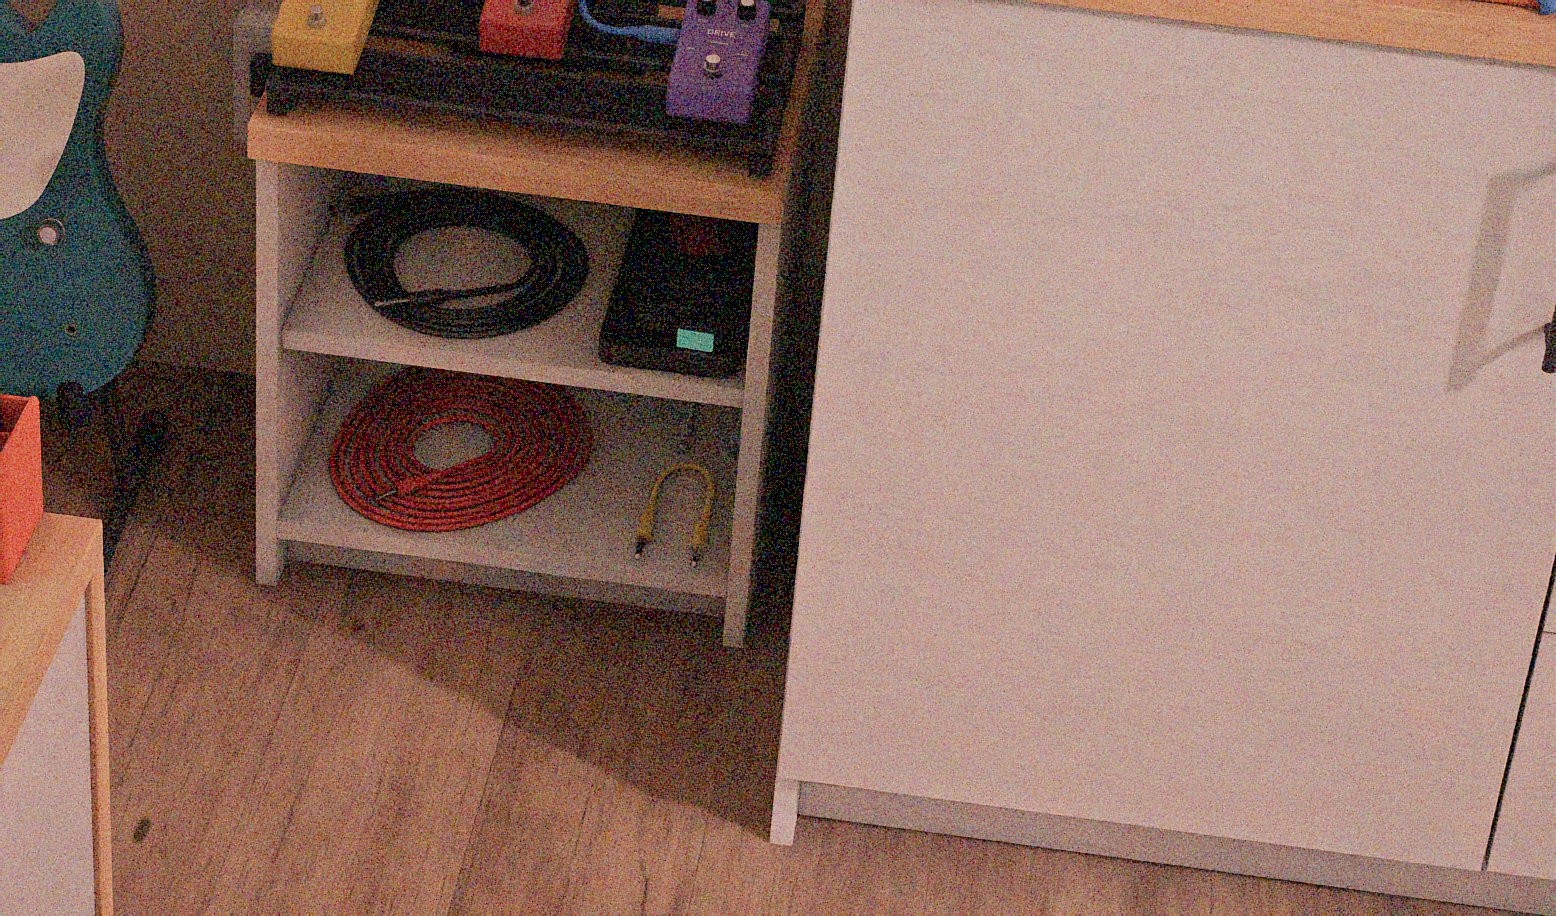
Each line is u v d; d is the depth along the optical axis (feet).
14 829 6.939
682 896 9.437
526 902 9.369
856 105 8.368
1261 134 8.295
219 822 9.529
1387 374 8.596
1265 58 8.192
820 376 8.769
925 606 9.096
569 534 10.331
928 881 9.565
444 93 9.491
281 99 9.487
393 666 10.133
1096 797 9.358
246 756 9.760
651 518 10.364
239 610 10.287
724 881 9.499
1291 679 9.094
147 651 10.099
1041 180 8.420
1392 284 8.465
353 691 10.027
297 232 10.031
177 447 10.924
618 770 9.839
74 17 9.901
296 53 9.474
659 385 9.936
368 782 9.712
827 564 9.061
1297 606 8.975
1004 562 9.000
